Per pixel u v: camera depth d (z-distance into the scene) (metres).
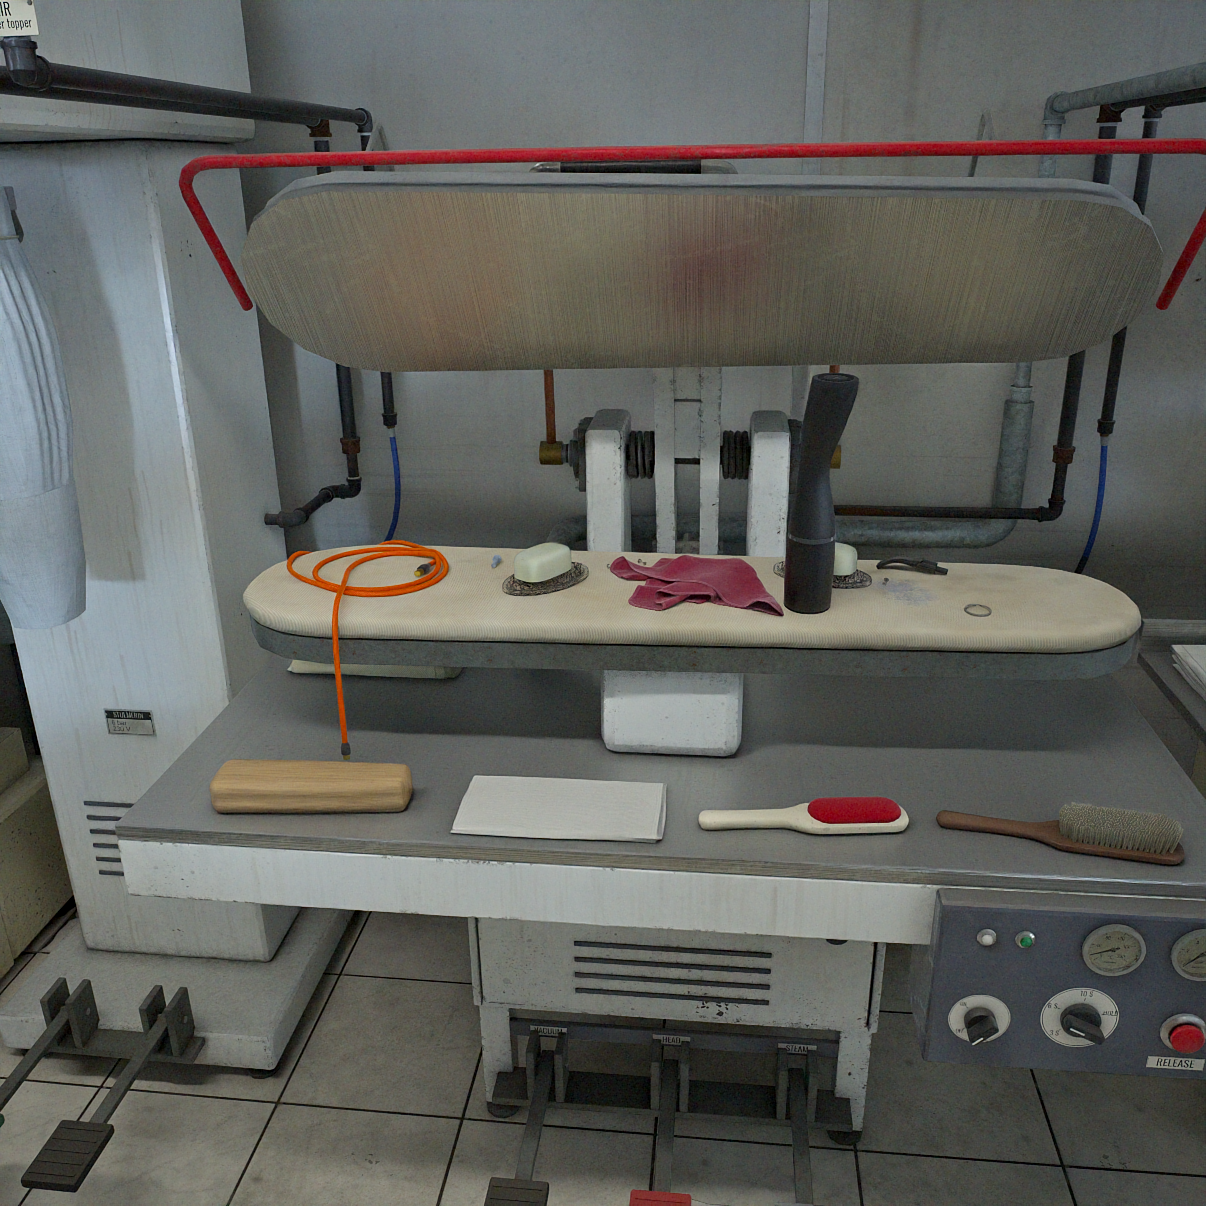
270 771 1.292
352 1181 1.741
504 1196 1.505
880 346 1.452
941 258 1.323
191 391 1.696
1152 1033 1.175
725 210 1.291
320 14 1.956
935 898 1.179
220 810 1.282
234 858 1.267
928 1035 1.211
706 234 1.322
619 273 1.385
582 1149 1.793
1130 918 1.127
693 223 1.310
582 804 1.278
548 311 1.449
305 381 2.208
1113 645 1.283
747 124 1.943
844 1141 1.790
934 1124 1.828
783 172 1.965
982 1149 1.779
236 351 1.848
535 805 1.278
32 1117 1.866
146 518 1.752
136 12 1.432
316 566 1.488
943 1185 1.717
